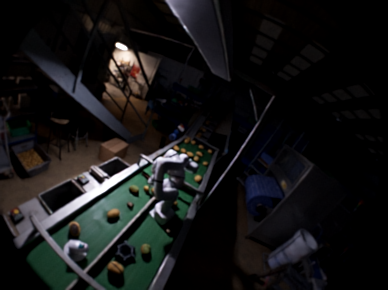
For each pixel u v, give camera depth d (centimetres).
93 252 58.3
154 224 93.5
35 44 71.2
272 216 198.0
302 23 379.8
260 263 181.1
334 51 384.8
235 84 1236.5
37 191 126.5
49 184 144.7
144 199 109.4
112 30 647.2
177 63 984.0
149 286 56.5
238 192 359.3
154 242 81.4
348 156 1020.7
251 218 246.1
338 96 629.9
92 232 67.5
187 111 564.0
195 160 207.1
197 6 21.4
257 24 554.7
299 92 925.1
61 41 251.3
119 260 61.8
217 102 408.8
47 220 53.6
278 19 443.3
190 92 525.6
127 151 299.2
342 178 1081.0
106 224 76.6
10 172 109.3
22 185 117.4
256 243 220.0
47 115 218.9
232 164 98.1
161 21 898.1
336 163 1081.6
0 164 96.8
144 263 66.6
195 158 207.6
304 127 1131.8
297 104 1107.0
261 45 716.0
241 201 326.6
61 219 59.4
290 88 997.2
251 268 168.4
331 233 169.9
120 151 244.6
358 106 538.5
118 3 110.2
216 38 33.7
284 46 579.0
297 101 1098.4
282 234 199.9
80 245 52.1
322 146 1091.8
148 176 132.3
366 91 388.3
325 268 138.8
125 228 75.7
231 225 240.4
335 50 375.8
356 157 983.6
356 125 674.4
